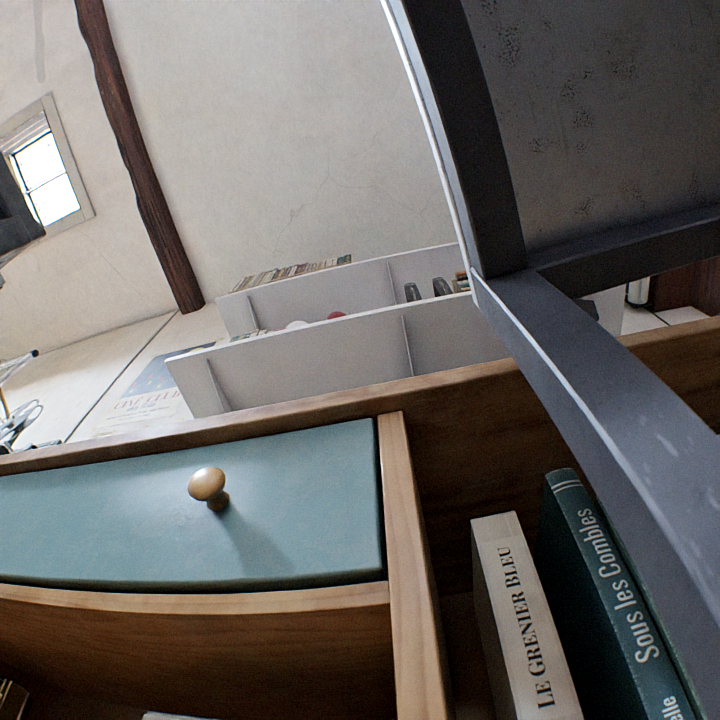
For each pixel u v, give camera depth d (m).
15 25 1.205
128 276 2.041
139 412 1.214
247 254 1.783
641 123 0.220
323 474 0.280
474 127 0.202
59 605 0.222
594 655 0.204
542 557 0.315
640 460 0.108
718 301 0.891
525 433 0.345
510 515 0.255
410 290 1.041
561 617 0.271
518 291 0.228
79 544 0.261
